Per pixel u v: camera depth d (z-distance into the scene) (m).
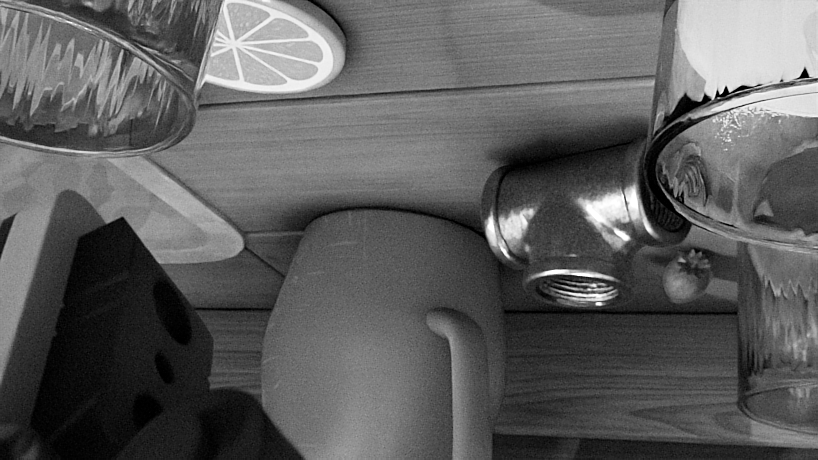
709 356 0.686
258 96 0.514
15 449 0.090
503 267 0.671
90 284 0.115
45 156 0.764
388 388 0.571
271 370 0.602
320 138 0.545
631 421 0.689
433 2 0.428
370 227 0.604
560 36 0.439
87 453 0.095
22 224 0.122
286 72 0.475
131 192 0.731
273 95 0.511
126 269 0.114
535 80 0.471
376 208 0.613
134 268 0.115
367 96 0.506
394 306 0.581
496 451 0.762
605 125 0.499
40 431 0.100
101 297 0.112
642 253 0.626
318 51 0.456
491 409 0.604
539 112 0.495
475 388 0.549
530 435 0.757
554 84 0.476
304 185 0.598
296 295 0.604
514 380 0.722
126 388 0.104
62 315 0.113
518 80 0.473
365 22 0.447
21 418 0.101
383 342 0.574
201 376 0.119
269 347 0.608
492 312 0.611
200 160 0.586
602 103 0.482
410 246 0.598
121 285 0.112
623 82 0.466
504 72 0.468
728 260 0.620
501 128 0.513
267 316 0.798
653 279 0.659
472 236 0.618
